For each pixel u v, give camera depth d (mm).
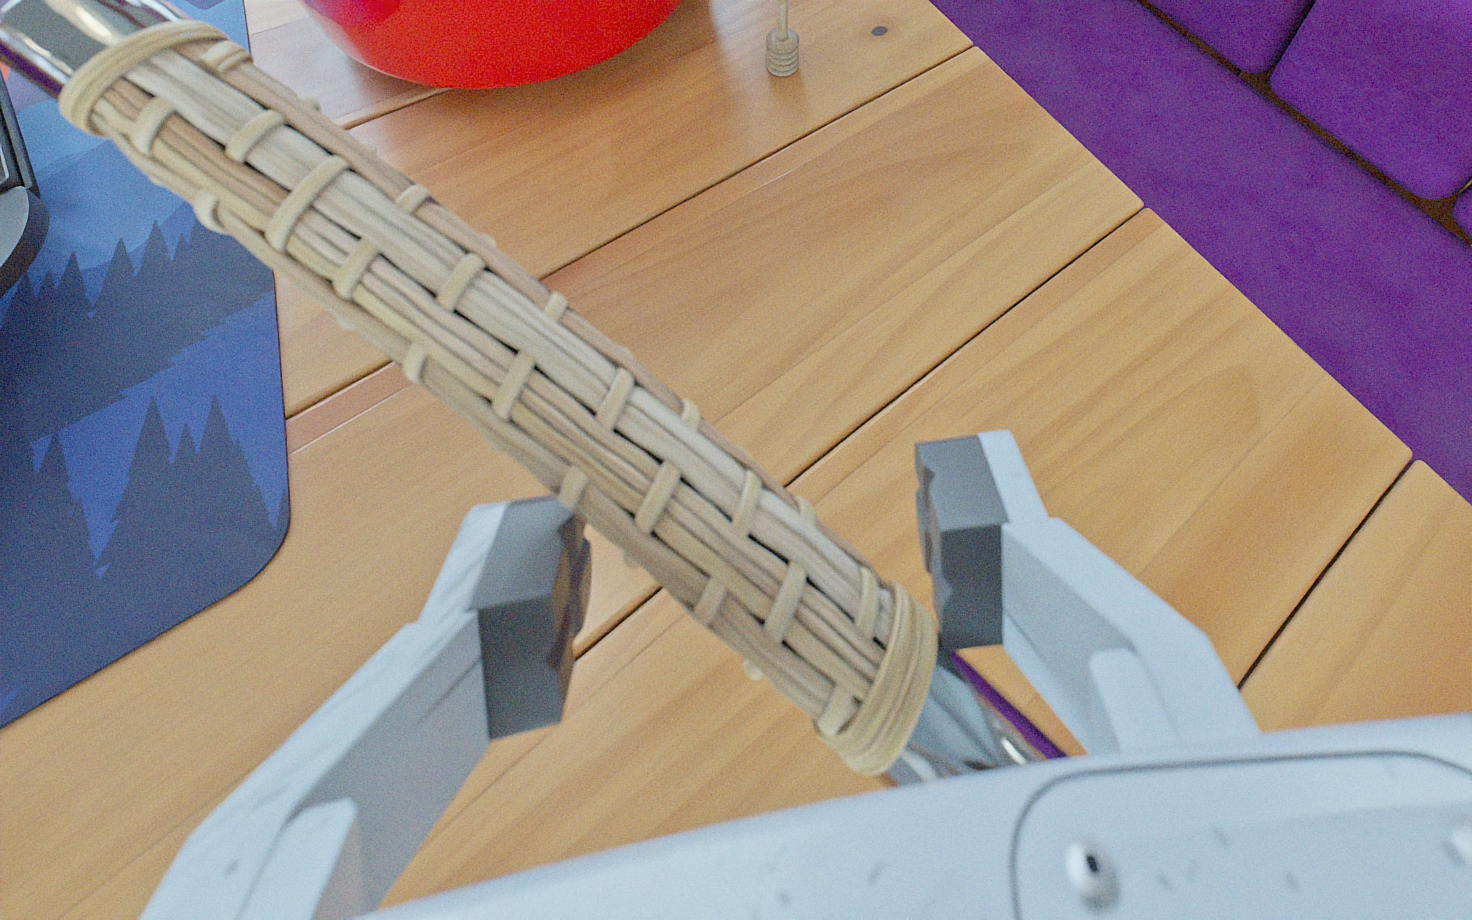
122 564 305
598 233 405
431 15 389
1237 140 844
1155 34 951
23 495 319
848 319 381
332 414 342
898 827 69
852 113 471
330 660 290
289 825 78
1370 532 339
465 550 105
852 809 70
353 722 86
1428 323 717
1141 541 328
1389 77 755
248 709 282
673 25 512
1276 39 852
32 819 266
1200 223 769
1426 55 715
